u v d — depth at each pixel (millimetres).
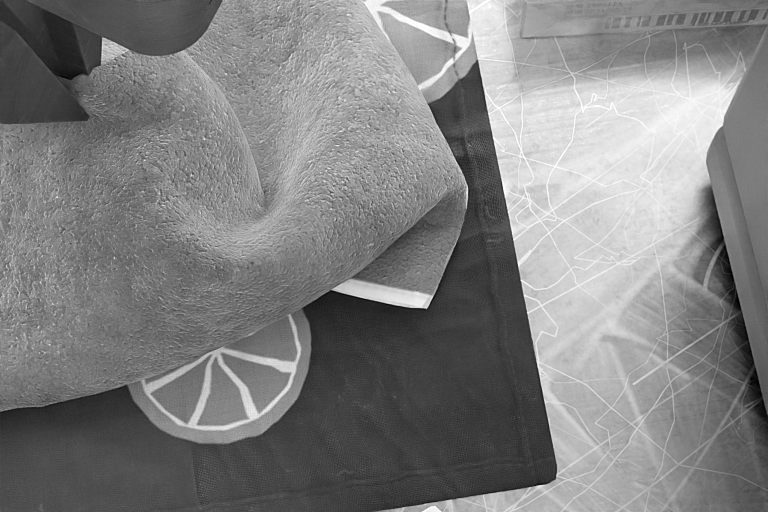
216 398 415
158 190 388
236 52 445
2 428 414
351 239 398
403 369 416
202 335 400
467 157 435
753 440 407
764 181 367
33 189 403
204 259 385
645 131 437
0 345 409
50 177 401
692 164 433
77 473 409
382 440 410
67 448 412
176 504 406
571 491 405
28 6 376
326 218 394
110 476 409
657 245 426
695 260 424
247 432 411
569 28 443
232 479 407
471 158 435
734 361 415
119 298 397
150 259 388
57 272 400
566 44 447
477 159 435
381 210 401
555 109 440
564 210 430
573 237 428
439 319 420
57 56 385
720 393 412
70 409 415
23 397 407
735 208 401
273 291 392
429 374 415
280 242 390
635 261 425
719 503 402
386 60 423
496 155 435
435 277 417
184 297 391
